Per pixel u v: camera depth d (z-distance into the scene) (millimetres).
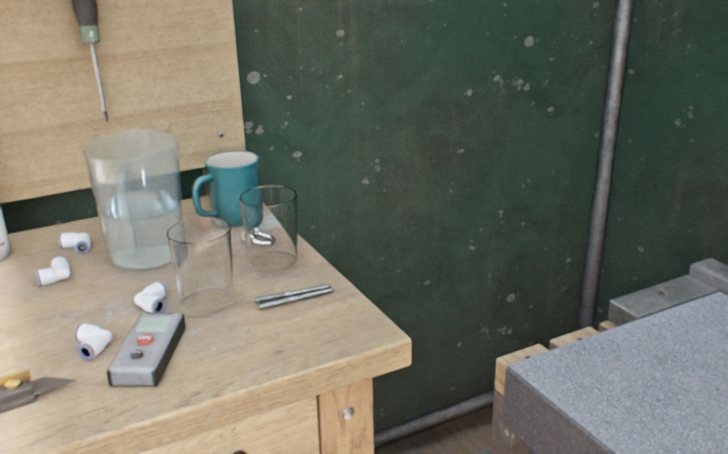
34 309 922
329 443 898
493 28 1551
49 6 1040
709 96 1543
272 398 782
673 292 985
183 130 1193
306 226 1522
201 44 1156
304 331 862
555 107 1709
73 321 894
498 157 1685
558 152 1765
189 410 740
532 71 1641
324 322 879
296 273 992
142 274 1000
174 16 1122
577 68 1696
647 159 1726
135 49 1113
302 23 1361
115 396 758
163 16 1114
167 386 772
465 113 1597
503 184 1722
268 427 849
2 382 738
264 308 904
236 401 762
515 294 1875
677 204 1677
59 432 709
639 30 1666
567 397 789
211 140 1220
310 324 875
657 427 742
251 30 1320
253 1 1303
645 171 1739
